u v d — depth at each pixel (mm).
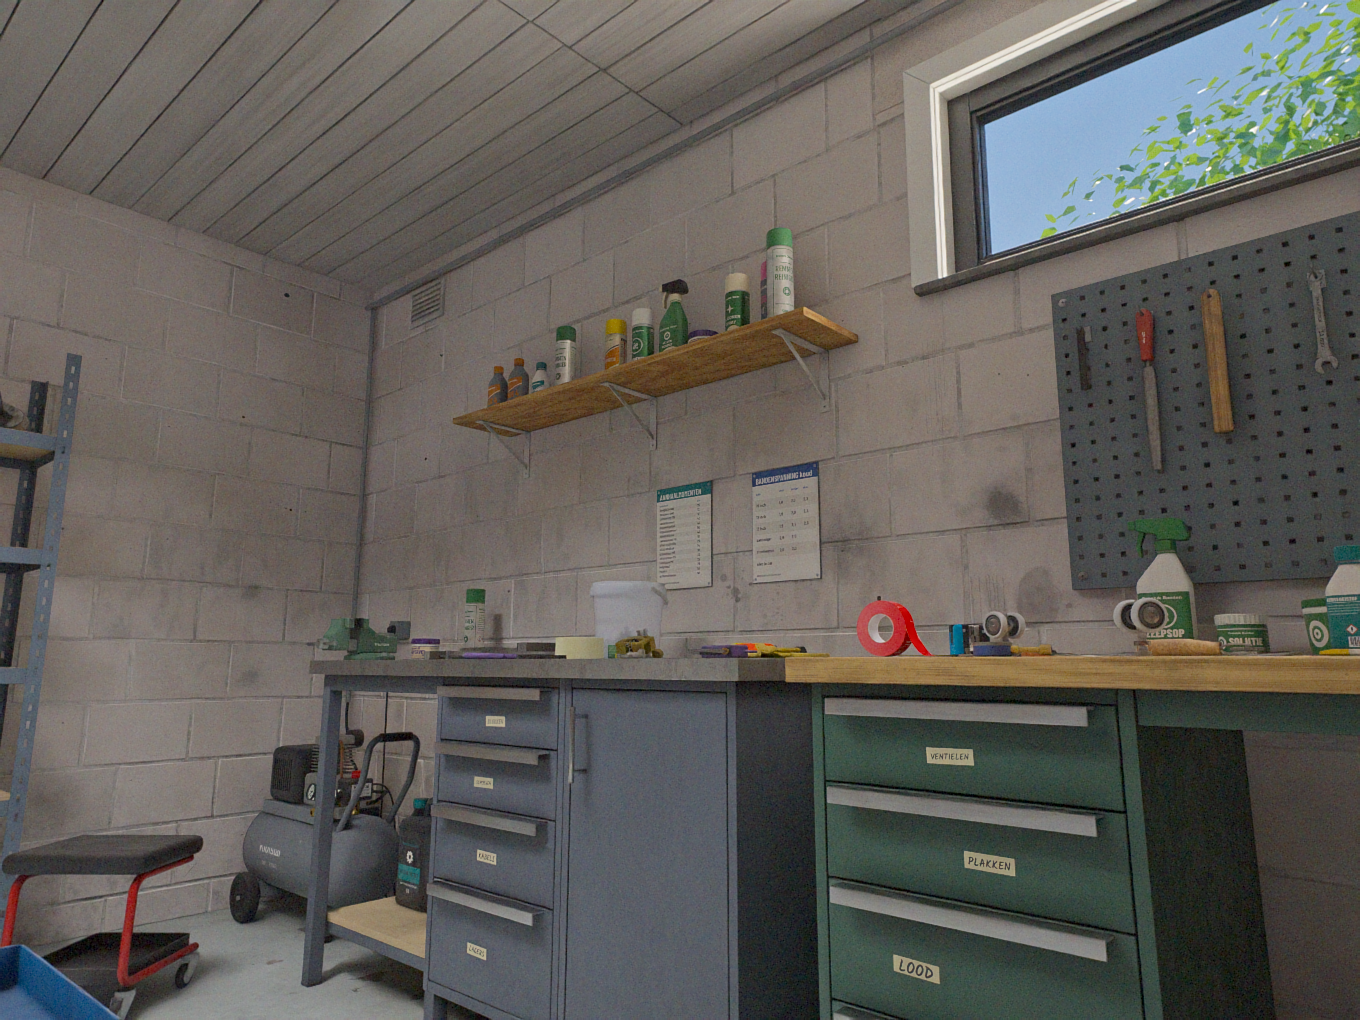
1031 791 1202
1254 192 1654
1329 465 1524
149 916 3076
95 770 3006
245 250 3577
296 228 3399
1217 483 1631
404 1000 2362
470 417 2905
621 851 1733
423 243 3512
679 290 2480
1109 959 1115
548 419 2914
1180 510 1665
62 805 2930
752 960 1547
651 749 1715
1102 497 1761
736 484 2424
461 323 3462
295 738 3503
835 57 2384
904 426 2100
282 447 3595
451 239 3476
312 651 3596
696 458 2536
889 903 1282
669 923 1630
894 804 1296
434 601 3342
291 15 2297
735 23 2312
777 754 1666
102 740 3030
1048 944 1133
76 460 3066
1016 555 1883
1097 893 1133
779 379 2377
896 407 2121
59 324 3081
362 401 3884
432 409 3526
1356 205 1566
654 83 2548
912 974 1280
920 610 2013
